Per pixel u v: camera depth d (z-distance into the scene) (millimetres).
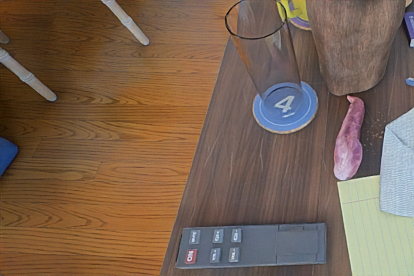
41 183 886
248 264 345
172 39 1141
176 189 879
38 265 786
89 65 1084
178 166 911
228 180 406
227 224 380
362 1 332
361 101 439
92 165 912
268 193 397
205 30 1163
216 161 418
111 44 1129
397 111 452
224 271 356
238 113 452
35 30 1161
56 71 1072
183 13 1204
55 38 1142
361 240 363
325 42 386
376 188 391
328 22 357
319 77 481
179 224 380
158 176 897
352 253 356
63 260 792
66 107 1004
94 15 1197
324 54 412
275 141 431
